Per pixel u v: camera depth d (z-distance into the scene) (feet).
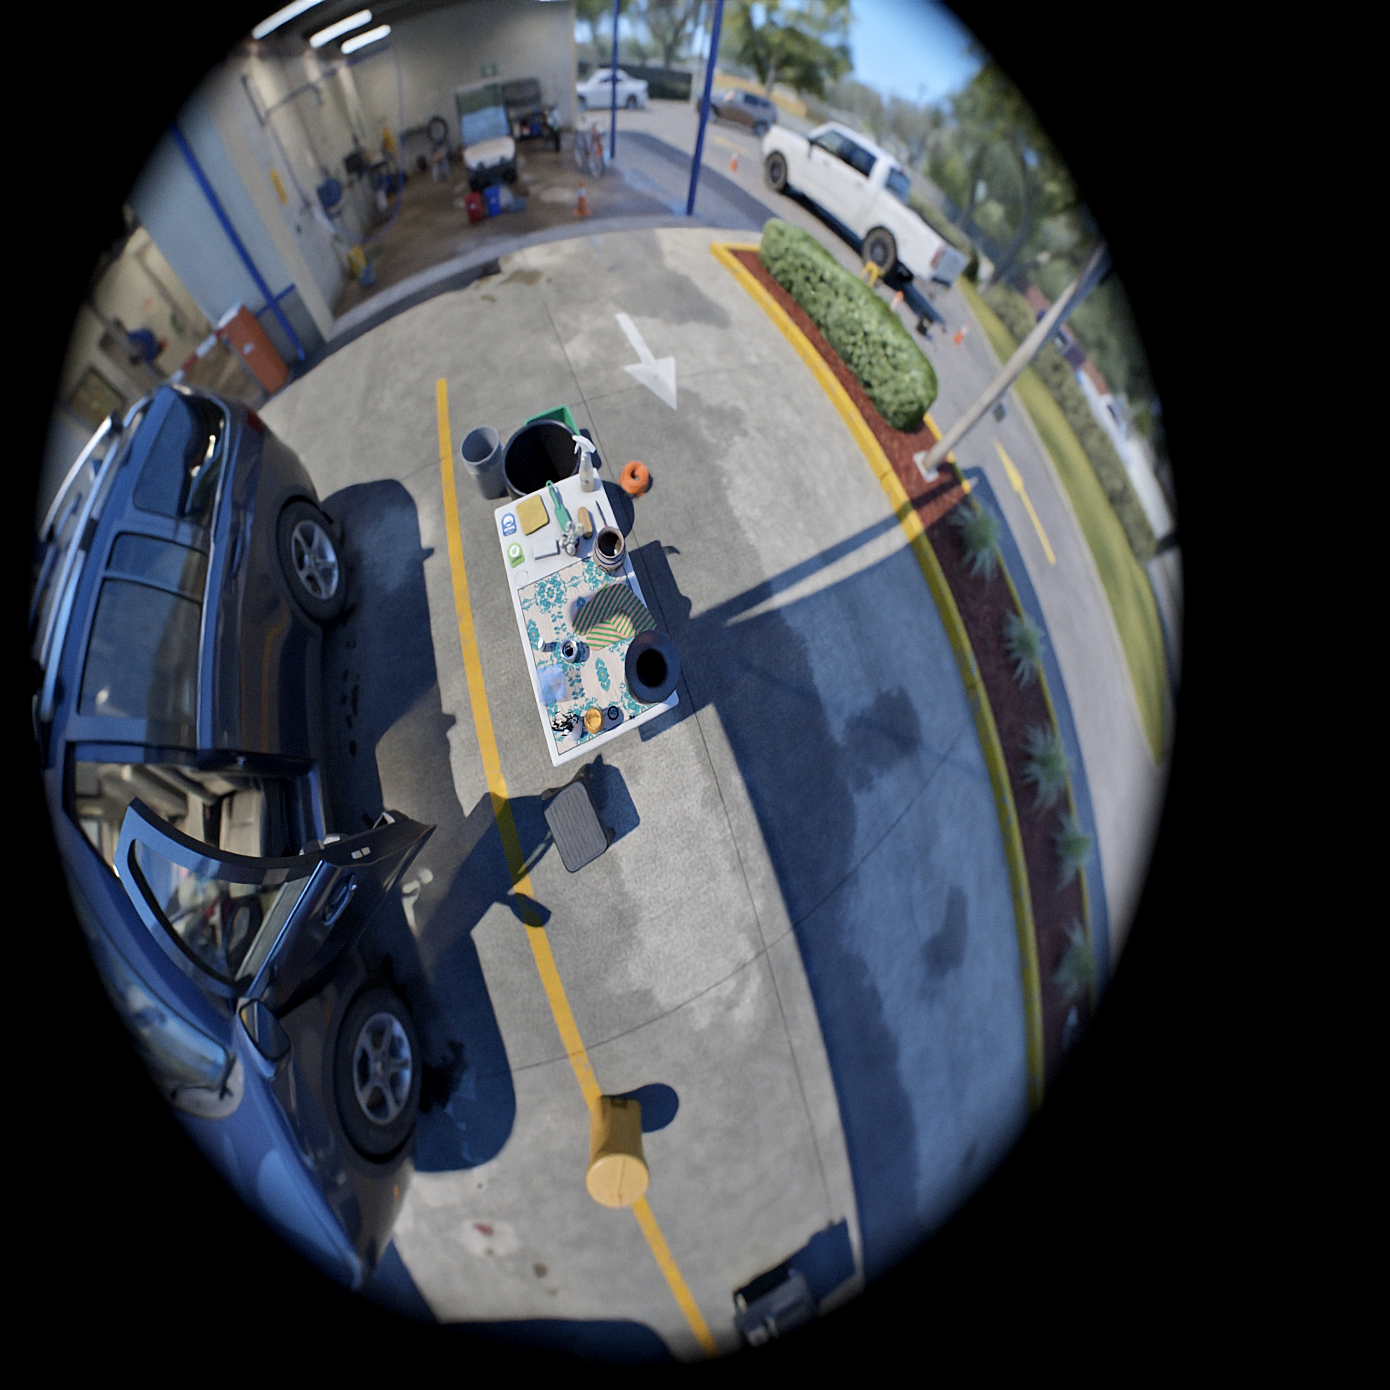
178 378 6.136
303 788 4.351
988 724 5.697
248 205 4.627
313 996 2.639
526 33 13.617
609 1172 2.726
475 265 11.416
